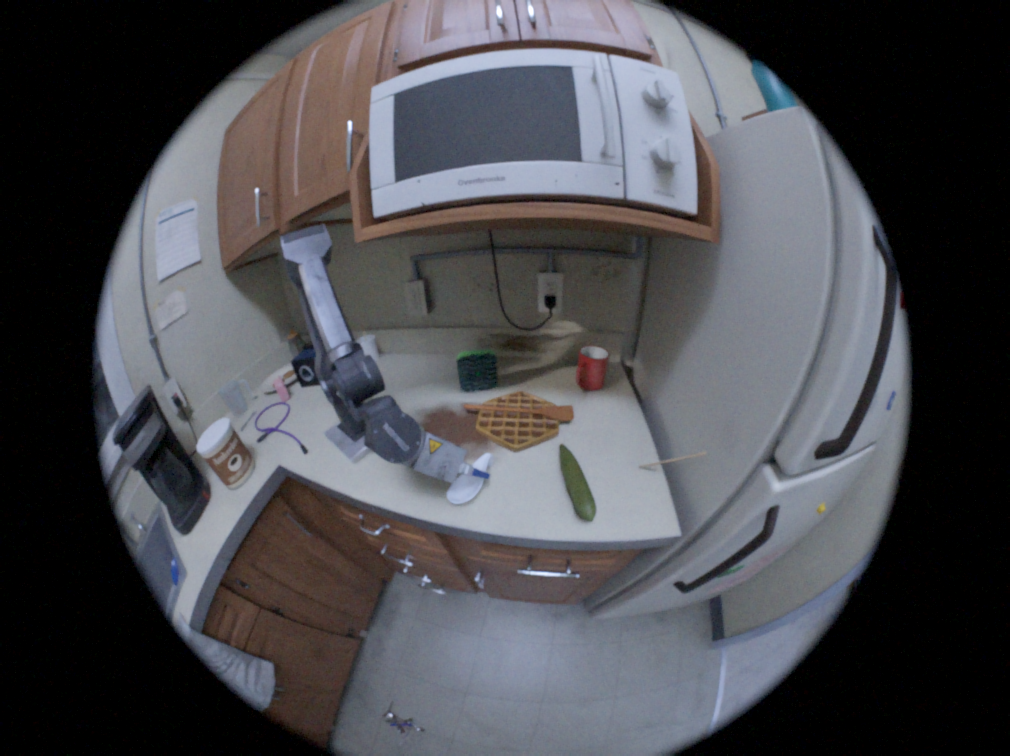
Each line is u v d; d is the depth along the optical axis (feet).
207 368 1.632
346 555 2.146
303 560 1.471
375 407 0.817
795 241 0.341
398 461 0.837
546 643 2.150
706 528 0.894
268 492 1.249
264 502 1.189
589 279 2.202
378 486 1.344
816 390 0.347
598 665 1.700
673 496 1.282
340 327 0.954
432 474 1.087
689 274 1.207
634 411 1.834
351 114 0.817
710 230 0.722
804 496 0.479
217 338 1.756
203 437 0.969
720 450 0.899
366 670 1.506
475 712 1.164
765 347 0.623
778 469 0.527
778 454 0.506
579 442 1.611
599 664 1.711
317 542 1.711
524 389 2.179
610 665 1.653
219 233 1.298
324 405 2.077
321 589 1.557
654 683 1.131
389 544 1.954
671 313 1.514
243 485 1.158
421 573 2.388
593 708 1.051
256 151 0.819
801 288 0.377
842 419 0.266
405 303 2.660
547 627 2.370
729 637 1.066
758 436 0.641
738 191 0.558
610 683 1.380
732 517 0.685
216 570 0.522
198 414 1.452
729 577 1.129
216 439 0.980
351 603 1.913
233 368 2.068
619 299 2.240
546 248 2.055
